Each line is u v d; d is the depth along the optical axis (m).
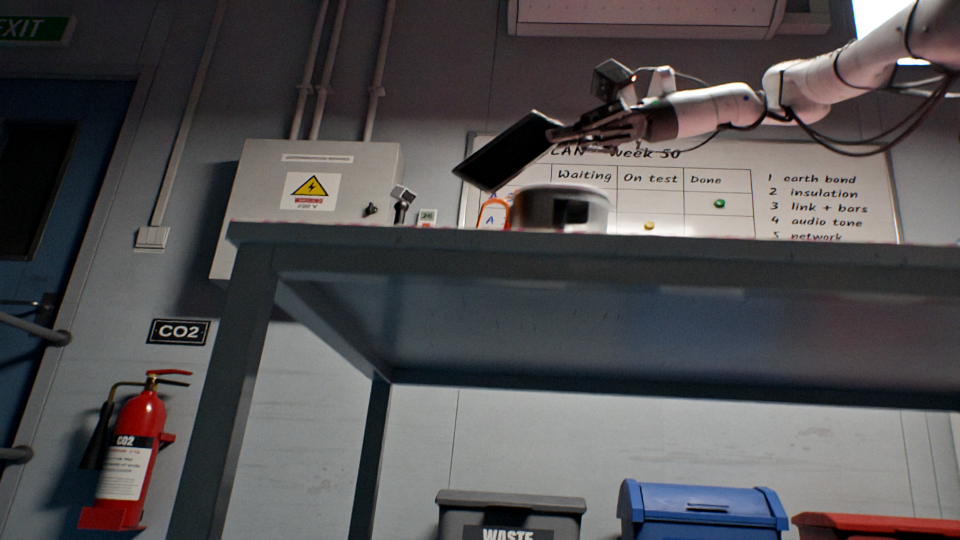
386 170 2.244
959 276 0.707
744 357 1.169
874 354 1.093
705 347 1.115
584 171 2.359
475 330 1.095
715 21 2.479
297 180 2.244
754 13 2.454
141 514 1.983
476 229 0.742
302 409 2.098
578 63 2.552
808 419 2.020
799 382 1.356
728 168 2.339
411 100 2.521
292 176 2.251
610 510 1.948
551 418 2.055
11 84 2.678
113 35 2.704
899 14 0.773
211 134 2.503
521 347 1.197
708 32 2.529
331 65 2.545
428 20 2.663
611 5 2.475
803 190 2.294
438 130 2.466
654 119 1.013
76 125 2.608
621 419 2.044
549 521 1.633
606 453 2.009
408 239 0.742
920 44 0.732
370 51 2.617
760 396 1.416
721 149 2.368
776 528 1.602
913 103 2.422
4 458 2.010
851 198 2.275
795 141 2.362
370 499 1.374
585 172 2.357
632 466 1.991
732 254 0.717
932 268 0.713
